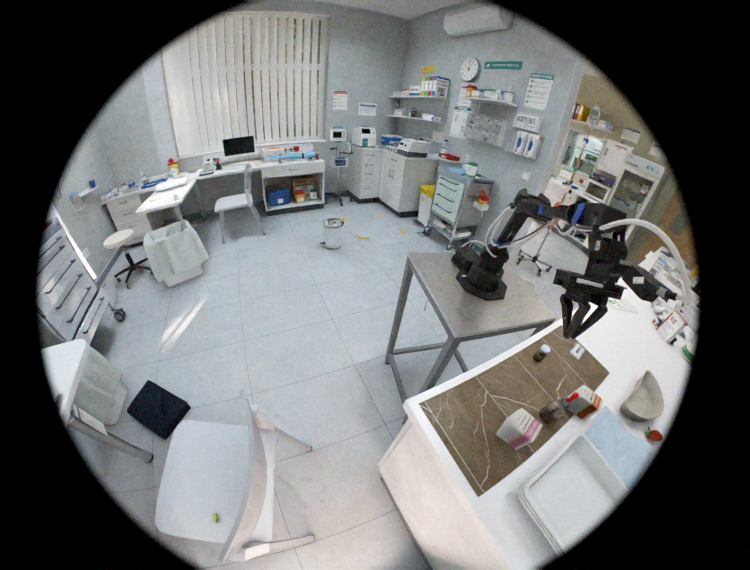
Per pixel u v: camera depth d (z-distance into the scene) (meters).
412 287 2.254
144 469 0.879
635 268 0.222
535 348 0.641
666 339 0.668
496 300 0.855
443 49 2.180
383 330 1.839
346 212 3.480
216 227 2.977
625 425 0.434
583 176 3.392
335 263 2.458
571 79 1.226
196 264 2.040
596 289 0.300
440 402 0.512
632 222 0.197
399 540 0.825
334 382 1.482
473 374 0.573
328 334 1.771
